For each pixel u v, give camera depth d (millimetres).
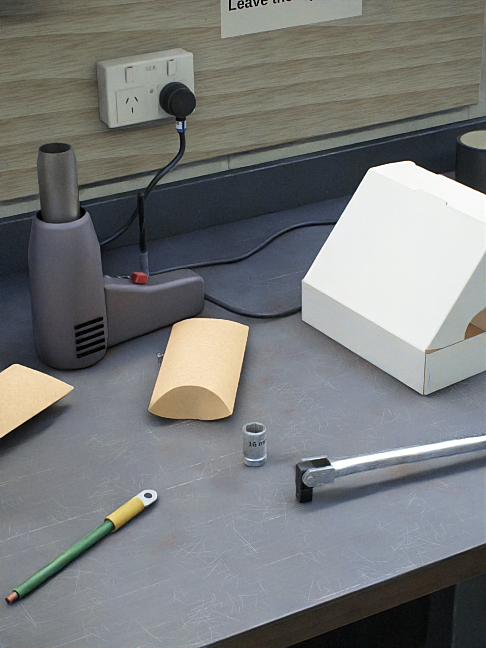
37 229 1479
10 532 1283
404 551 1249
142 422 1447
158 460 1384
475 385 1503
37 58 1658
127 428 1437
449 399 1478
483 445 1361
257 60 1803
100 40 1687
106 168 1764
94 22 1674
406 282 1511
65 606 1189
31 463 1383
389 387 1502
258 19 1778
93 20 1672
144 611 1181
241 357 1521
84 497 1330
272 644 1187
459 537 1266
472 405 1467
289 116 1863
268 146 1899
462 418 1444
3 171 1699
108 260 1794
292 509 1308
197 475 1360
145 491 1319
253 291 1709
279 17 1792
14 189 1716
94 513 1307
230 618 1172
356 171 1959
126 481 1352
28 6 1626
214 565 1235
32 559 1247
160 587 1209
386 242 1550
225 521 1293
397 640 1577
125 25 1695
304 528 1281
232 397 1444
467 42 1952
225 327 1549
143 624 1167
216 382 1445
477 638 1389
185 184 1835
